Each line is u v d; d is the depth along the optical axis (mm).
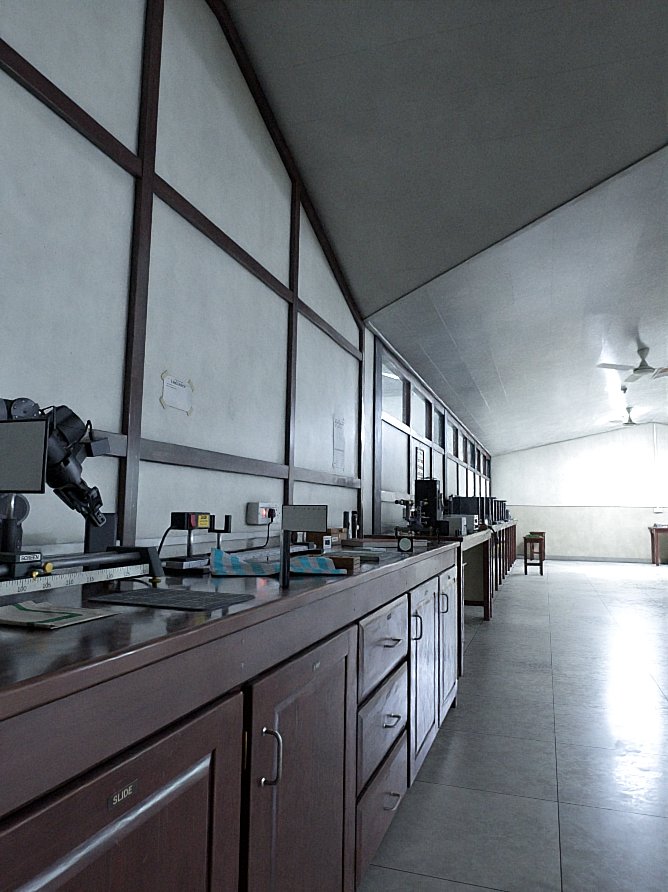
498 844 1873
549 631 5301
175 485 2055
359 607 1588
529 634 5159
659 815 2062
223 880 873
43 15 1532
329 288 3600
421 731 2255
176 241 2088
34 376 1490
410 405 5623
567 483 13494
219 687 903
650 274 4276
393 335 4571
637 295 4674
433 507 4496
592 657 4354
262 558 1960
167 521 2007
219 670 904
